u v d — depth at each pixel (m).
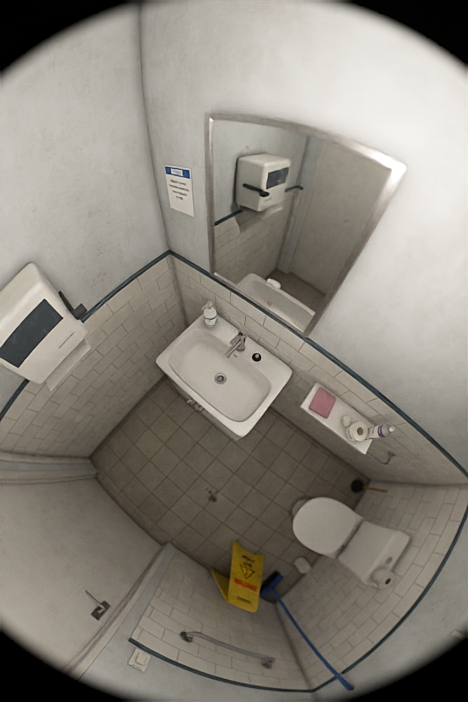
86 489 1.170
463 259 0.249
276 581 1.036
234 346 0.988
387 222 0.332
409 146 0.179
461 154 0.113
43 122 0.176
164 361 1.045
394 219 0.316
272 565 1.185
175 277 1.197
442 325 0.381
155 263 0.985
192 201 0.648
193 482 1.495
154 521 1.312
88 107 0.240
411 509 0.861
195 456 1.591
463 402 0.436
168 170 0.579
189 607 0.615
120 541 0.936
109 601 0.407
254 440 1.677
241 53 0.147
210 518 1.369
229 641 0.414
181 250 0.948
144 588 0.601
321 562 1.131
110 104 0.280
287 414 1.674
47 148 0.256
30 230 0.396
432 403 0.551
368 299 0.511
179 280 1.195
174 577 0.840
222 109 0.311
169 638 0.316
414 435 0.722
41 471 0.818
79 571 0.468
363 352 0.661
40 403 0.790
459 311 0.322
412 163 0.202
